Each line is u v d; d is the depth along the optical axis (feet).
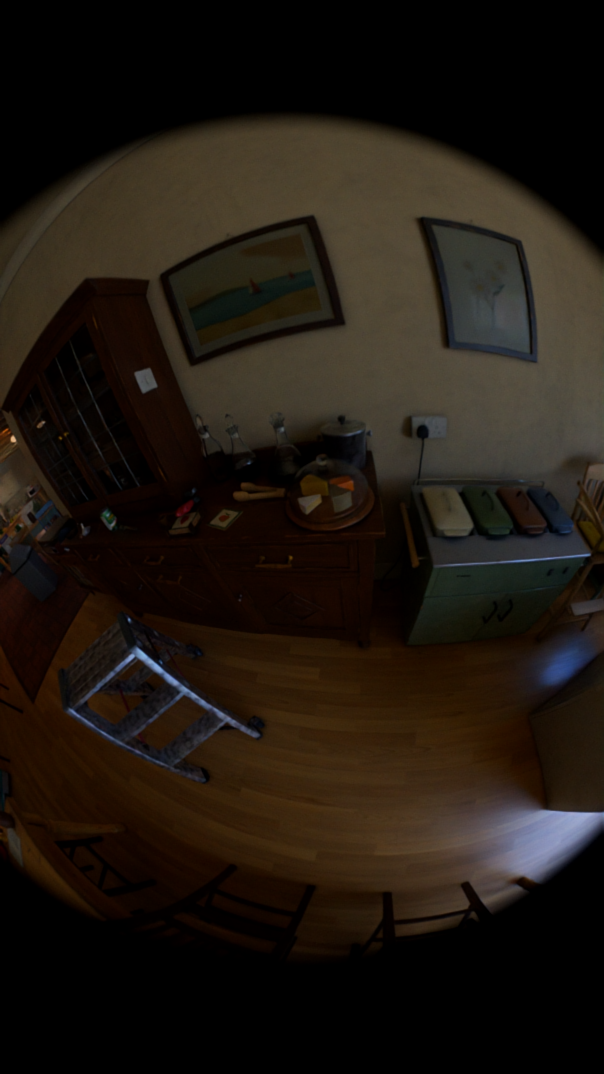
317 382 2.634
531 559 1.741
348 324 2.032
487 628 2.782
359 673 3.667
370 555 2.307
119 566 3.751
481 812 1.185
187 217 0.981
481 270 0.945
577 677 1.753
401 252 1.183
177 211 0.865
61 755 2.690
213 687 4.016
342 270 1.544
